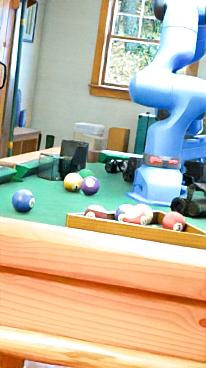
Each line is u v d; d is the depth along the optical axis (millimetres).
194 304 1918
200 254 1905
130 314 1945
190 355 1929
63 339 1961
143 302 1938
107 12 10906
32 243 1928
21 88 10606
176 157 3011
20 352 1964
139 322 1943
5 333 1972
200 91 2975
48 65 11107
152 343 1941
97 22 10957
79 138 10578
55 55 11081
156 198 2932
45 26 11074
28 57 10690
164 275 1883
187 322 1924
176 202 2763
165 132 2988
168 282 1883
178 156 3022
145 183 2962
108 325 1955
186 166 3548
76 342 1955
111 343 1957
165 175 2964
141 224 2341
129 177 3374
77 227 2298
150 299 1934
